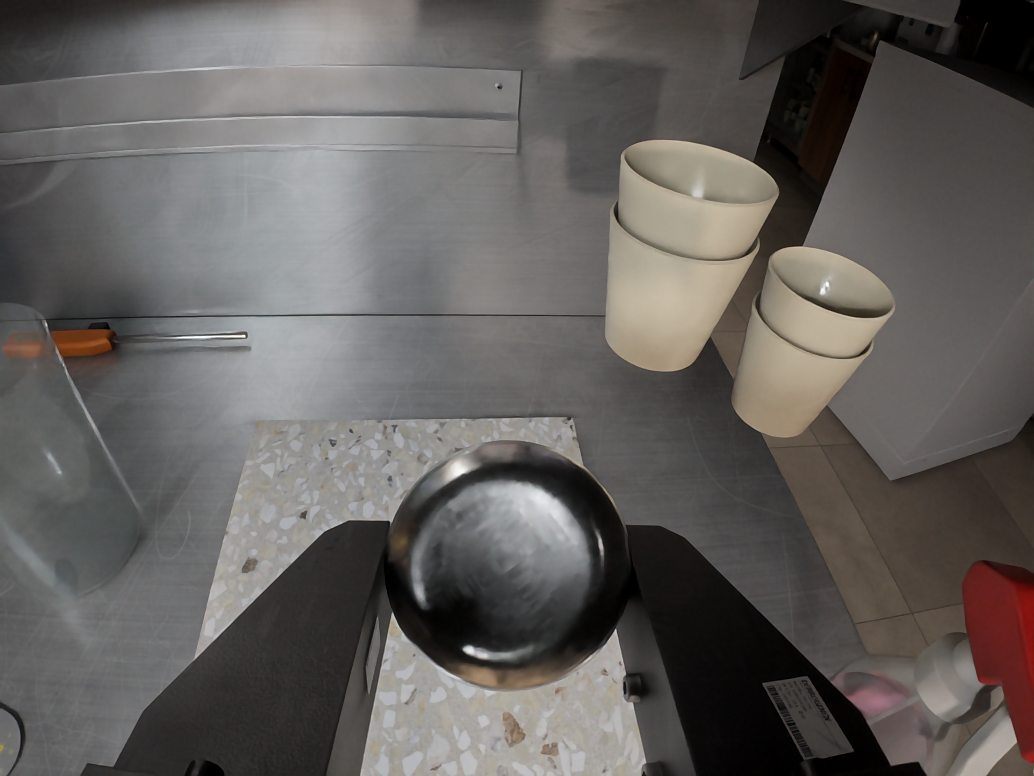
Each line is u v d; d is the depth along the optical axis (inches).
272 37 17.86
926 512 64.34
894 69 58.04
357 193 22.09
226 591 15.76
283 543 17.12
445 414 21.88
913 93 56.43
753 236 10.17
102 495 17.72
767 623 4.40
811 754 3.29
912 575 57.69
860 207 66.95
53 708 12.68
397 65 18.94
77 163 19.65
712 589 4.76
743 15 18.71
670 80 20.20
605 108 20.75
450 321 26.15
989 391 60.46
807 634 16.24
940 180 55.55
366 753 13.03
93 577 15.58
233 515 17.65
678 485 20.21
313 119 19.42
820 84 128.48
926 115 55.50
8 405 20.10
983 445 71.49
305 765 3.15
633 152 10.94
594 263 25.37
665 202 9.57
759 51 18.68
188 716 3.37
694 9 18.51
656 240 10.18
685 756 3.41
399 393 22.51
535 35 18.79
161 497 17.96
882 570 58.07
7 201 20.11
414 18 18.03
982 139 49.84
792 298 11.81
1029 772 41.73
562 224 23.92
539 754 13.37
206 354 23.25
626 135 21.53
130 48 17.29
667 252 10.21
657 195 9.59
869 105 62.56
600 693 14.61
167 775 2.75
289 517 17.82
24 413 19.90
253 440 19.98
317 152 20.79
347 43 18.32
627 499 19.61
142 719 3.30
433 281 25.20
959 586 56.73
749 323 13.56
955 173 53.64
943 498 66.13
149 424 20.19
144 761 3.03
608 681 14.87
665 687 3.93
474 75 19.37
